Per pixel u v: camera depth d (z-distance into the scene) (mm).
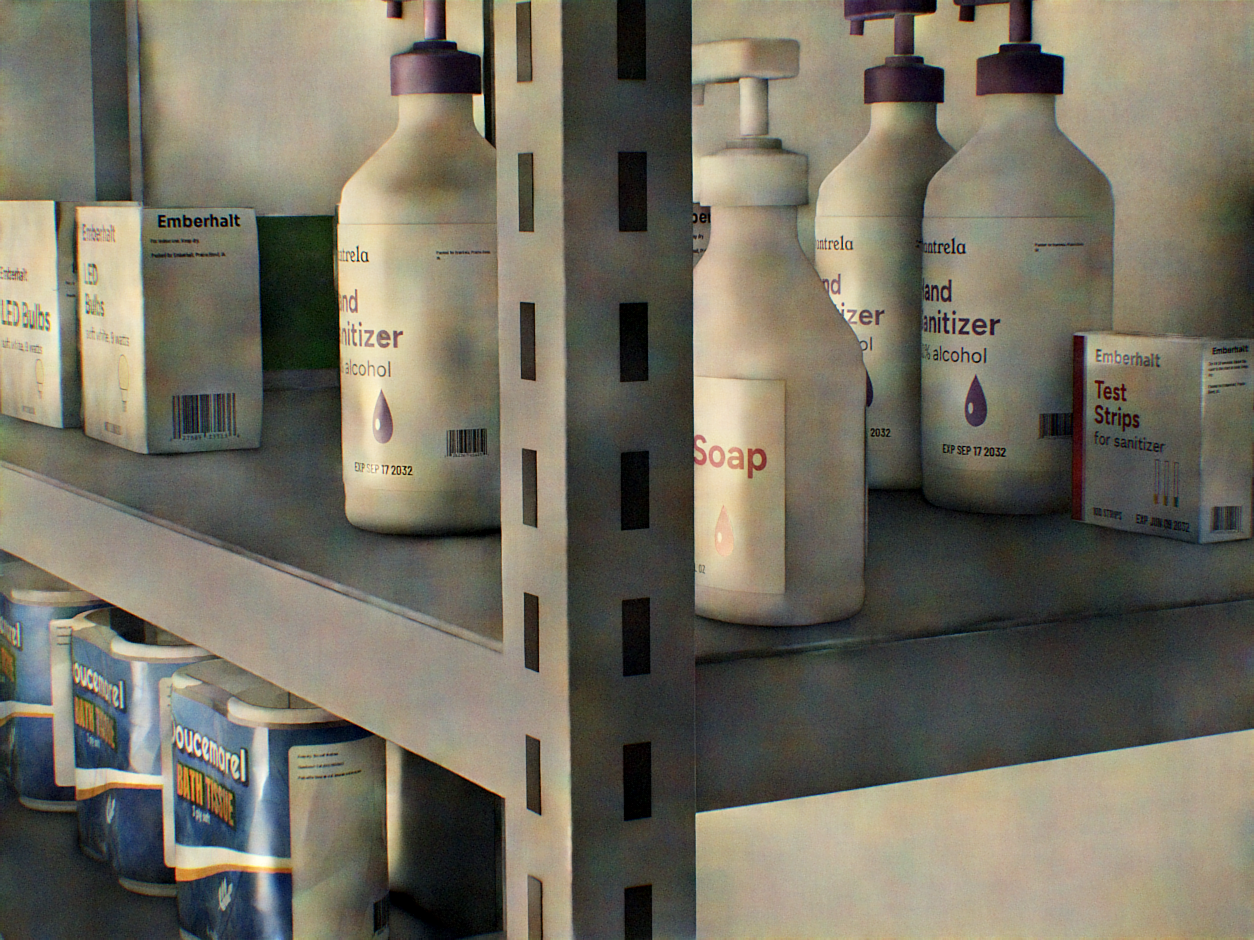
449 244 838
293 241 1682
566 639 606
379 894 1662
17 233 1313
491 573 771
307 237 1686
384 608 719
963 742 672
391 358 845
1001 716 678
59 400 1265
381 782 1660
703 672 628
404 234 839
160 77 2328
